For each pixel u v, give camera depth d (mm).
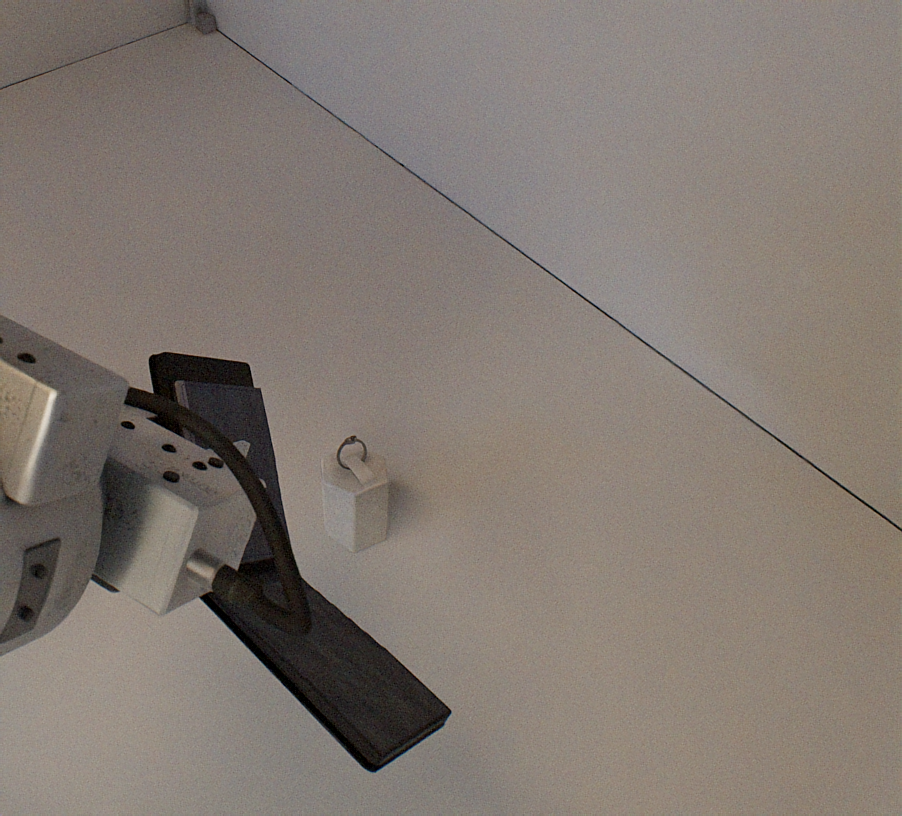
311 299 823
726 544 620
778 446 672
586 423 701
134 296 846
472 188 869
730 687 554
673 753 531
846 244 575
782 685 552
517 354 756
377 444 704
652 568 613
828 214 577
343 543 641
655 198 689
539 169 783
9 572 286
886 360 581
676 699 552
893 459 603
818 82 552
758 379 671
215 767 547
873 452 613
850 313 590
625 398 715
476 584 615
